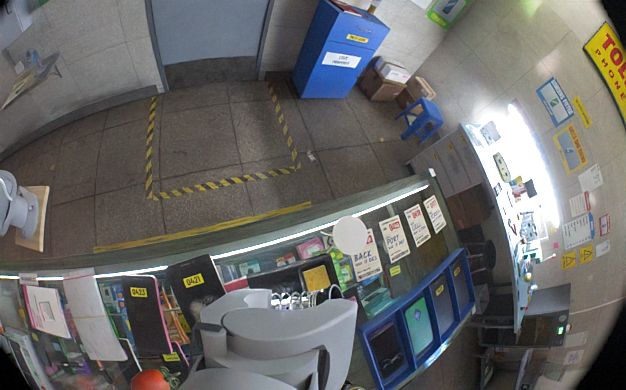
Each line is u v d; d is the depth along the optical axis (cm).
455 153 129.7
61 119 83.0
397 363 24.1
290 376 5.6
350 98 200.5
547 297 62.1
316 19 117.5
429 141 220.0
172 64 117.4
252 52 139.9
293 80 177.1
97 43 62.3
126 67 95.2
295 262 29.2
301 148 154.4
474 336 125.6
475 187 153.9
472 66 143.5
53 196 69.5
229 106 150.9
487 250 112.1
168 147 121.8
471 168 118.1
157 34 87.9
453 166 130.6
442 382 93.3
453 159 132.5
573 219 56.9
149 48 93.8
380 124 198.0
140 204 100.8
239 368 5.4
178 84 138.2
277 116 160.6
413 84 201.8
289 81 183.6
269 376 5.2
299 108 171.6
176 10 79.3
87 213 81.8
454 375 98.2
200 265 24.4
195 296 22.2
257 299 14.1
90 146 97.6
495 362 94.8
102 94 99.7
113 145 106.3
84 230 76.6
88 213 82.2
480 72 137.3
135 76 107.2
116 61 85.2
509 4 64.6
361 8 119.8
